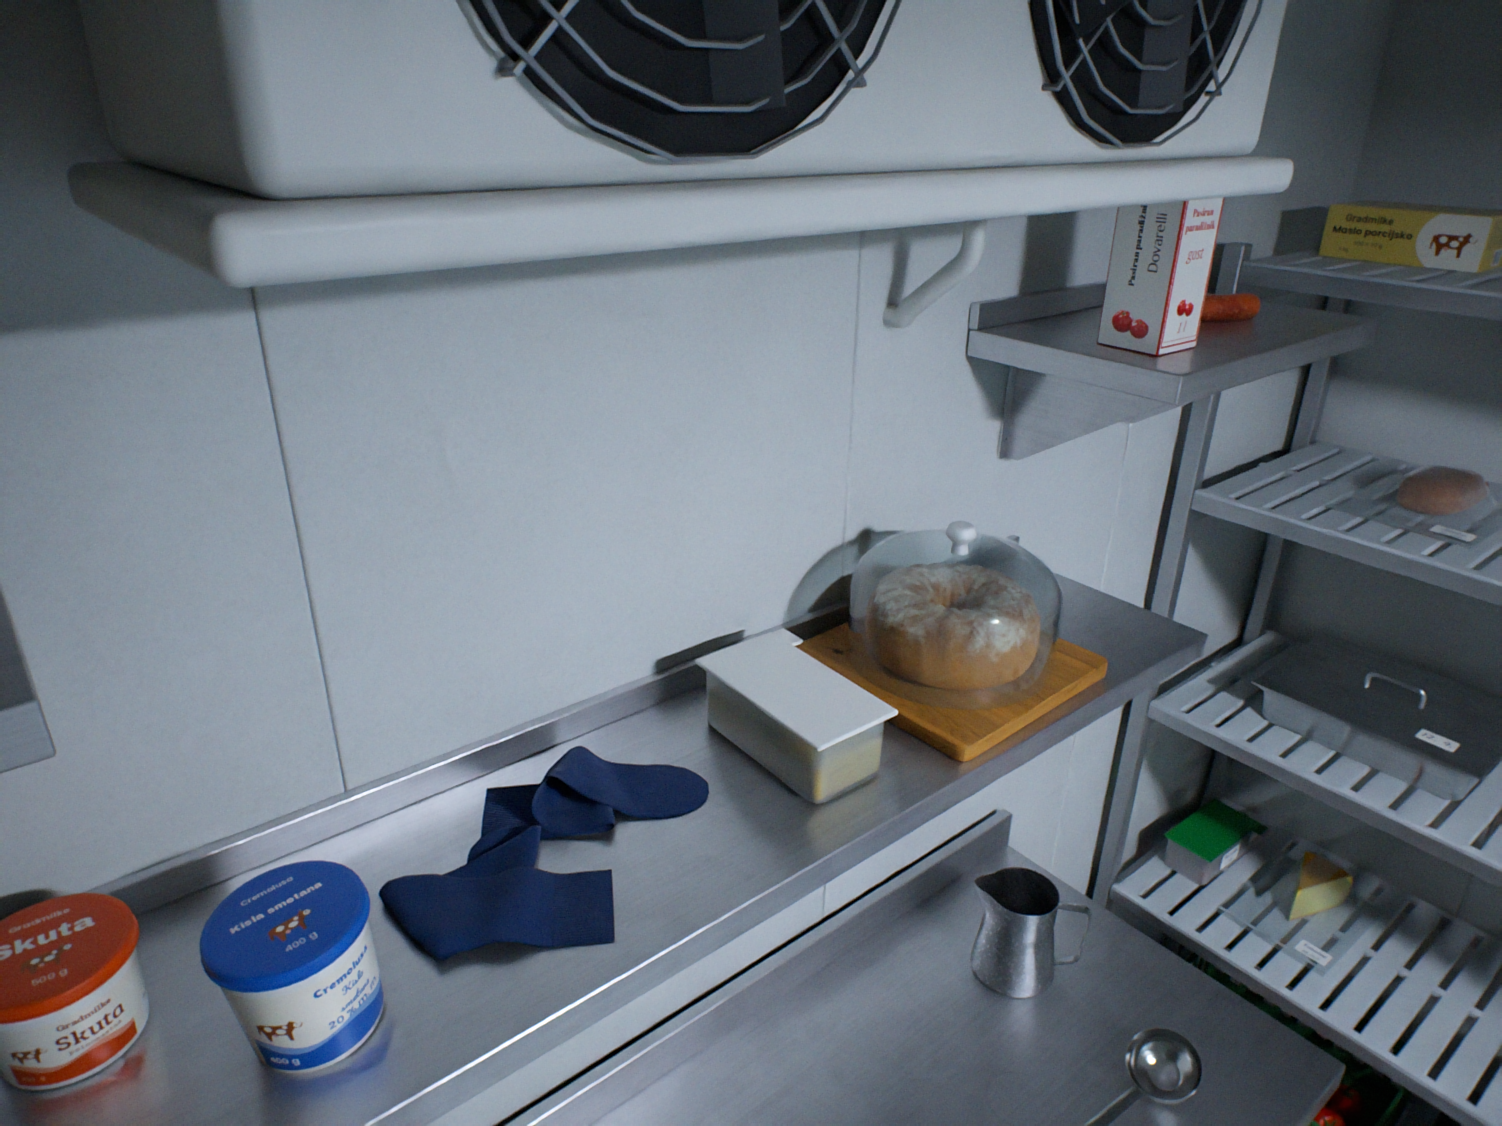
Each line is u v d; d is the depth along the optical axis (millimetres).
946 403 1163
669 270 864
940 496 1215
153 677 704
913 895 1428
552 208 394
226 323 660
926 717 961
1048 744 992
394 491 772
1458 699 1579
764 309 945
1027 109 579
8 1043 588
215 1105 603
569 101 391
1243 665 1802
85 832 709
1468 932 1760
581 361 838
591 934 728
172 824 747
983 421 1220
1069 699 1027
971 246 941
